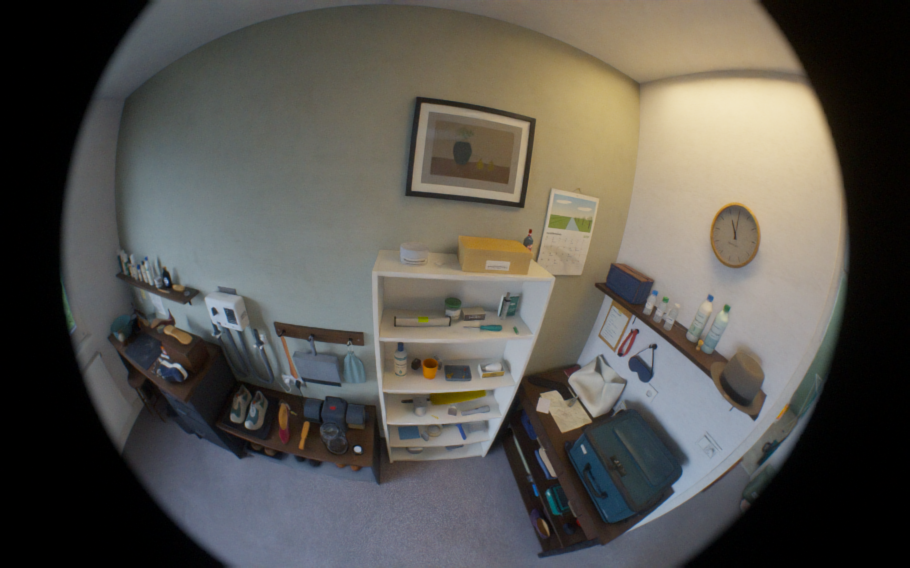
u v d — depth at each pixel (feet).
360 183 2.981
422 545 2.044
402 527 2.422
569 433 2.981
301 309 3.371
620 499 1.268
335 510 2.425
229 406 2.819
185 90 1.705
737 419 0.928
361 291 3.445
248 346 3.407
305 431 3.085
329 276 3.291
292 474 2.883
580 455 2.275
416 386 3.342
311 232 3.053
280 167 2.689
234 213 2.710
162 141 1.840
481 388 3.459
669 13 0.991
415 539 2.173
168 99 1.580
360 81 2.541
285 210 2.885
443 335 3.090
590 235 3.761
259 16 1.598
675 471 1.244
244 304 3.115
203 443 2.195
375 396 4.185
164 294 2.268
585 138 3.259
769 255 1.107
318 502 2.467
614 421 2.465
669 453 1.587
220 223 2.689
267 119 2.422
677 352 2.433
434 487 3.527
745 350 1.259
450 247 3.460
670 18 1.061
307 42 2.154
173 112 1.751
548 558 1.526
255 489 2.008
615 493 1.394
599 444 2.134
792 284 0.679
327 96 2.521
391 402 3.916
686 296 2.478
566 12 1.912
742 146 1.365
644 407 2.717
